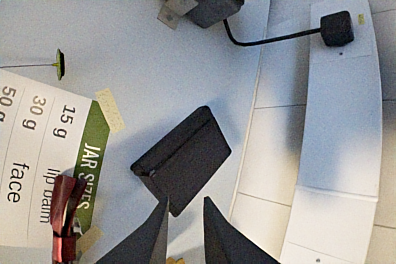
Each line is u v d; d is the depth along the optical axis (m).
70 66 0.159
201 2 0.210
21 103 0.132
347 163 0.181
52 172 0.150
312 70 0.241
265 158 0.300
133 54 0.201
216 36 0.287
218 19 0.233
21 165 0.132
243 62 0.333
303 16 0.321
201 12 0.226
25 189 0.133
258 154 0.311
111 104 0.187
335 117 0.204
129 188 0.201
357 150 0.177
